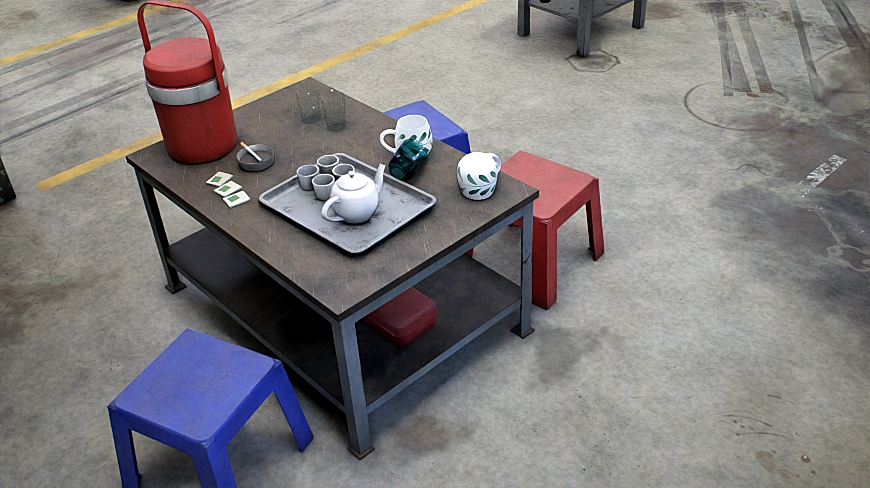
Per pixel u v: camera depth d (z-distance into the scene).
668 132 3.168
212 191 2.147
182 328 2.434
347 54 3.829
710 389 2.160
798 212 2.738
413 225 1.993
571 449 2.032
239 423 1.821
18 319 2.496
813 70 3.512
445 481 1.976
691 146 3.083
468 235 1.959
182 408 1.814
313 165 2.128
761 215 2.734
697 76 3.512
